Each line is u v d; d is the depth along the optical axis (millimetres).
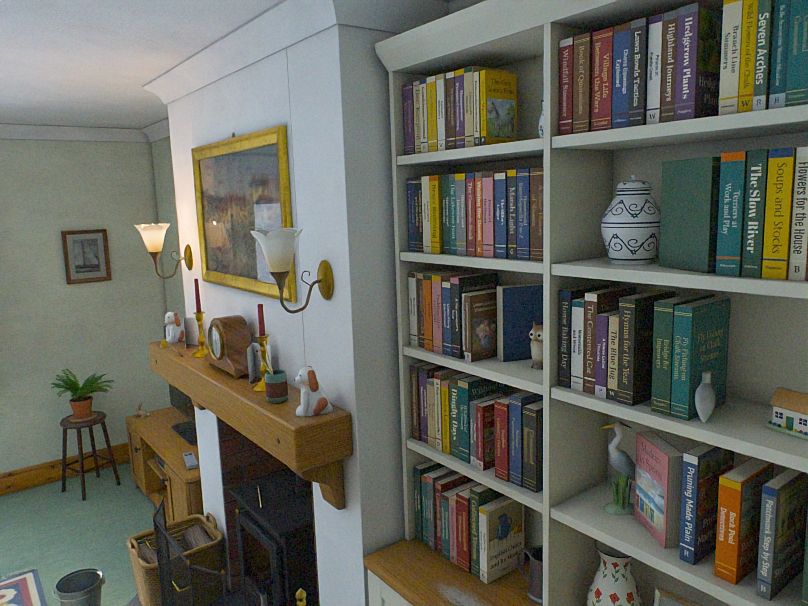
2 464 4091
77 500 3988
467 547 1732
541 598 1601
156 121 3985
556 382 1404
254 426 1938
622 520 1370
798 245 981
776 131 1090
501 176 1466
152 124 4090
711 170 1078
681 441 1394
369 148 1736
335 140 1713
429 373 1799
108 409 4456
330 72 1692
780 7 961
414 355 1787
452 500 1762
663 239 1214
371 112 1727
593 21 1277
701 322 1153
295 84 1854
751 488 1130
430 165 1819
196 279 2526
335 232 1772
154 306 4575
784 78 969
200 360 2493
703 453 1178
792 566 1134
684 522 1200
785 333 1194
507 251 1487
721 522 1139
